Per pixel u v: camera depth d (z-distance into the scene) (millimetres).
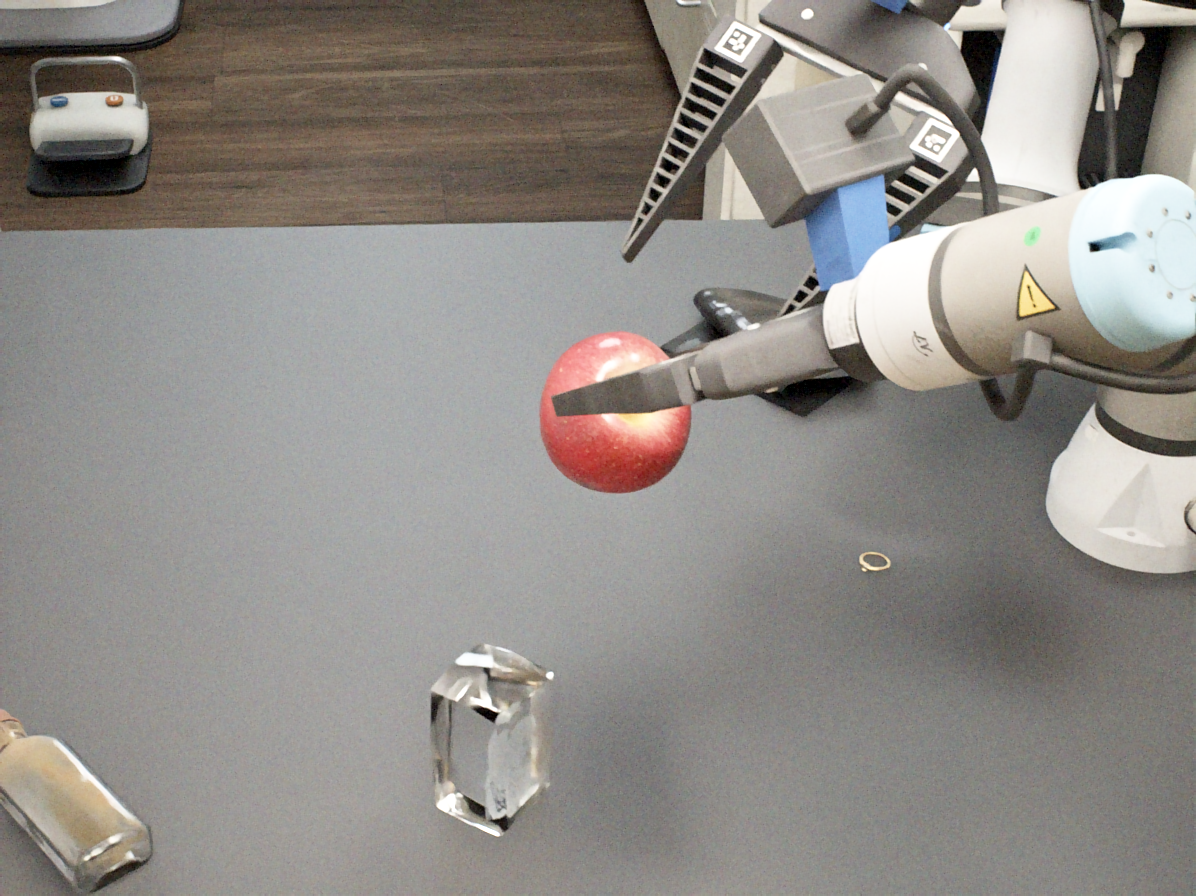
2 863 1108
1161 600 1322
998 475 1430
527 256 1662
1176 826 1156
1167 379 762
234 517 1365
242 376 1505
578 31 3901
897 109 1976
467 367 1524
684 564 1338
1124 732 1218
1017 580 1334
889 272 822
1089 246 738
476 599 1303
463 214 3298
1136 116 2044
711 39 1085
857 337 846
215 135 3502
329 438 1444
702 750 1195
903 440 1462
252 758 1179
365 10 3953
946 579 1333
